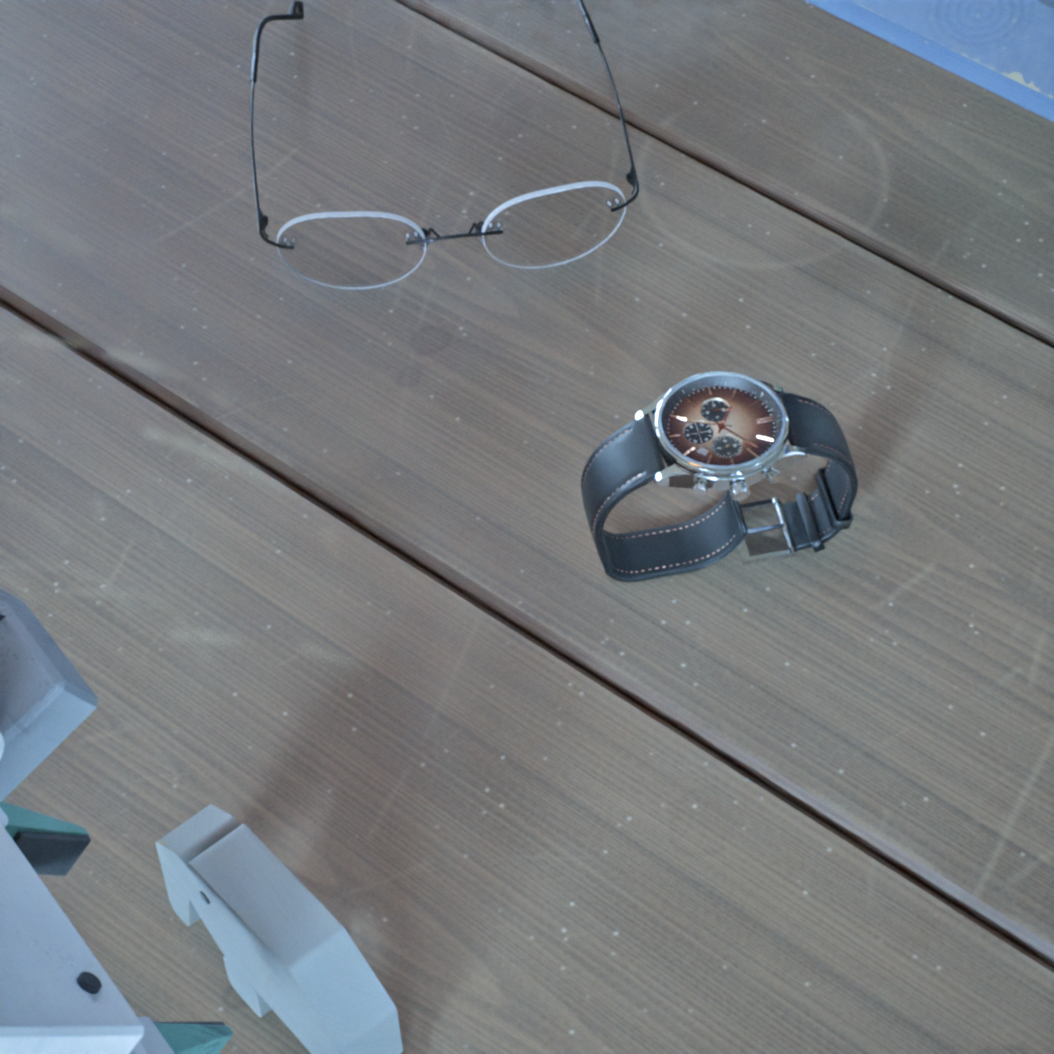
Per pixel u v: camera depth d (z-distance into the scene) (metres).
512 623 0.837
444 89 0.976
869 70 0.975
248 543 0.854
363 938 0.768
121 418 0.887
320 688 0.820
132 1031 0.622
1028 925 0.764
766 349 0.896
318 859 0.784
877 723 0.806
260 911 0.704
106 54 0.992
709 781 0.796
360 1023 0.698
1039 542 0.844
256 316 0.912
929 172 0.943
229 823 0.727
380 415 0.884
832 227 0.932
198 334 0.908
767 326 0.902
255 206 0.943
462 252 0.927
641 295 0.912
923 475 0.862
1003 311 0.905
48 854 0.702
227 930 0.724
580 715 0.811
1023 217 0.929
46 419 0.888
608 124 0.962
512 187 0.945
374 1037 0.704
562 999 0.755
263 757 0.806
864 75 0.973
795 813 0.788
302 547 0.853
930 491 0.858
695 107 0.966
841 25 0.990
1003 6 0.771
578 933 0.767
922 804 0.789
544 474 0.867
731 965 0.759
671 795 0.793
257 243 0.932
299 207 0.942
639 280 0.916
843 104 0.965
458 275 0.920
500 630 0.831
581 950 0.764
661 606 0.834
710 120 0.962
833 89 0.970
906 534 0.848
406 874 0.780
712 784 0.795
